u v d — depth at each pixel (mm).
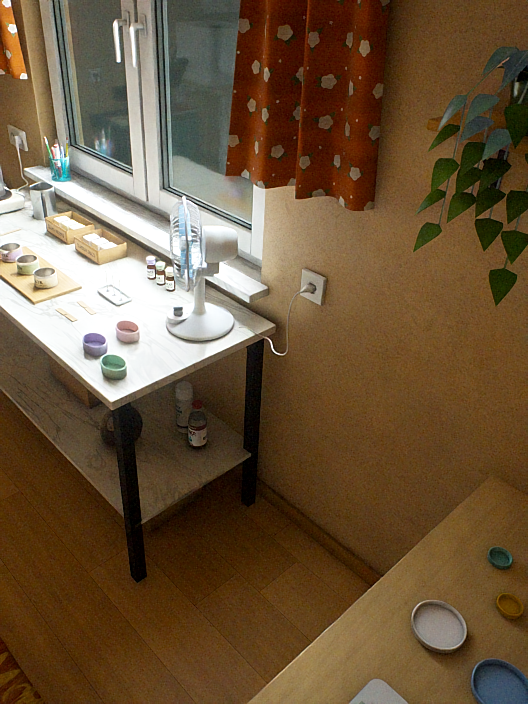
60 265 2226
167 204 2298
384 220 1539
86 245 2256
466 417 1575
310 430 2068
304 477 2192
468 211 1366
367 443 1884
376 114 1394
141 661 1863
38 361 2621
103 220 2575
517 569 1286
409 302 1574
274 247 1869
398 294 1591
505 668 1106
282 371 2062
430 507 1787
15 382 2495
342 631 1153
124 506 1903
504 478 1558
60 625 1946
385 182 1496
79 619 1965
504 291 1102
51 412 2355
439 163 1116
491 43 1202
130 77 2180
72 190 2564
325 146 1520
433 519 1796
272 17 1401
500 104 1232
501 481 1495
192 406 2145
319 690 1061
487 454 1569
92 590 2053
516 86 1057
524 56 1009
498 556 1308
